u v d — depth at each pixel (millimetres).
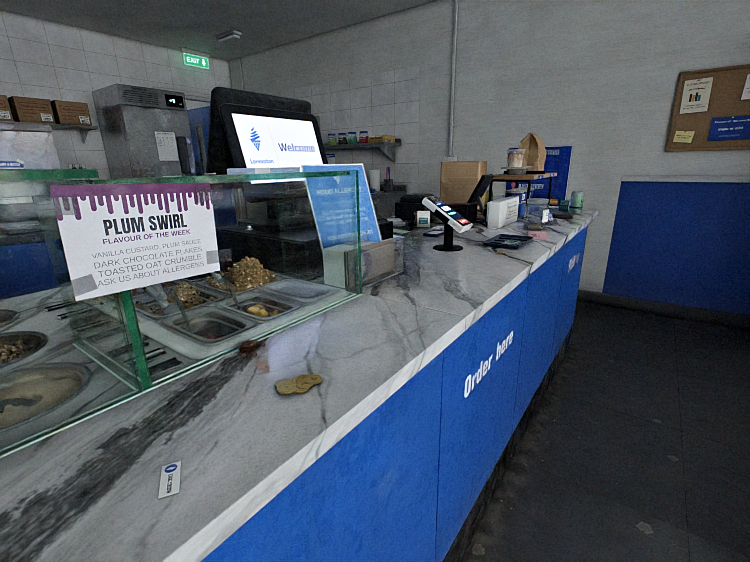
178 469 371
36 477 366
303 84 4563
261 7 3488
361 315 743
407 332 665
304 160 1200
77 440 415
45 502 339
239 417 448
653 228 2900
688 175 2702
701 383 2082
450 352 810
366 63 3990
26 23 3594
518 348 1321
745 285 2672
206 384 518
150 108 3944
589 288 3273
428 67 3611
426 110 3732
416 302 807
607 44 2782
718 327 2762
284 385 497
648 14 2611
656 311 3016
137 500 339
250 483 355
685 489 1418
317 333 668
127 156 3923
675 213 2799
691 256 2808
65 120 3731
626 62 2745
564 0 2866
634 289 3077
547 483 1455
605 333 2700
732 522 1287
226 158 1096
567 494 1406
